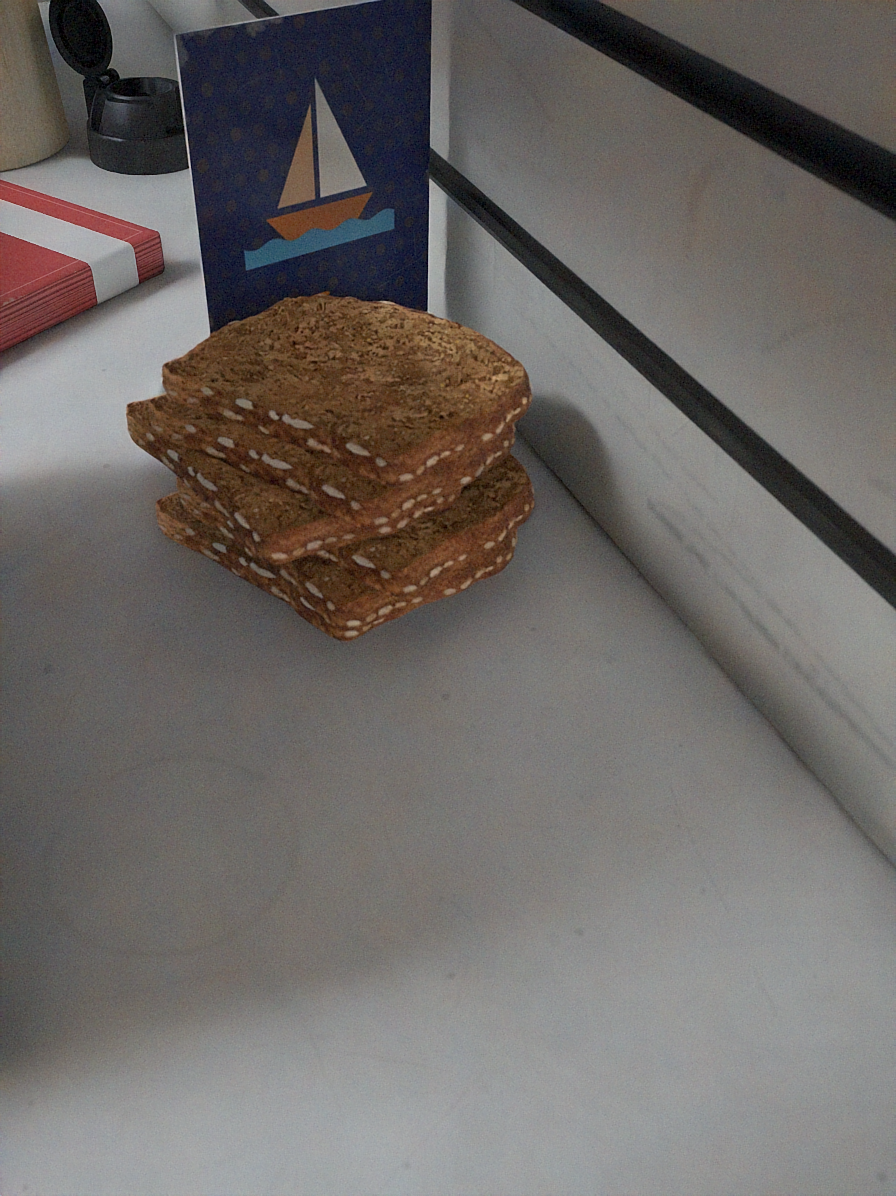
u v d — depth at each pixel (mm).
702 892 367
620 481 481
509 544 466
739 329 381
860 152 330
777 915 361
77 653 443
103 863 370
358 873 369
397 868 371
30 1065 319
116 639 450
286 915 357
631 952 350
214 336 472
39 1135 304
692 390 439
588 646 453
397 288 591
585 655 449
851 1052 327
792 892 368
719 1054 326
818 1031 332
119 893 362
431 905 361
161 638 451
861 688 367
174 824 382
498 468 475
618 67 410
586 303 483
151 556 489
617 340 459
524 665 444
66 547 492
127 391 589
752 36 341
